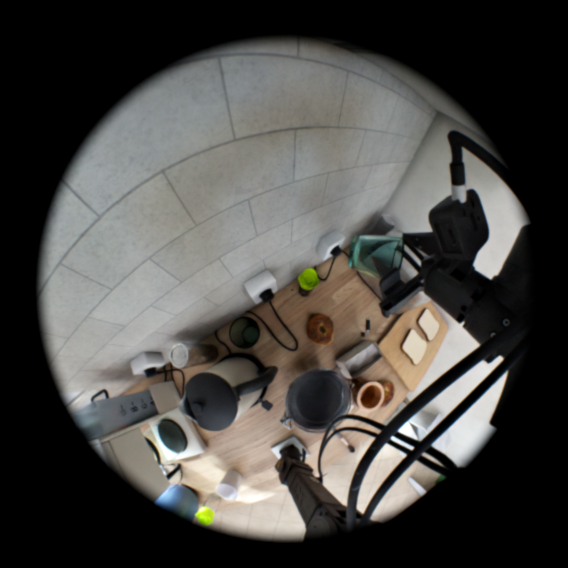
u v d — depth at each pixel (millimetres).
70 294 73
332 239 384
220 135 89
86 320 105
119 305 142
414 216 402
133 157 58
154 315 212
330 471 793
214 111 68
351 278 544
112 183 59
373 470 749
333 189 246
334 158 180
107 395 161
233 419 197
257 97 72
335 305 503
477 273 77
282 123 105
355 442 318
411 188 352
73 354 102
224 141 95
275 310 496
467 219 58
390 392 361
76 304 84
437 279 110
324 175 203
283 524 482
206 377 222
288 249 337
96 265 88
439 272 109
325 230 368
